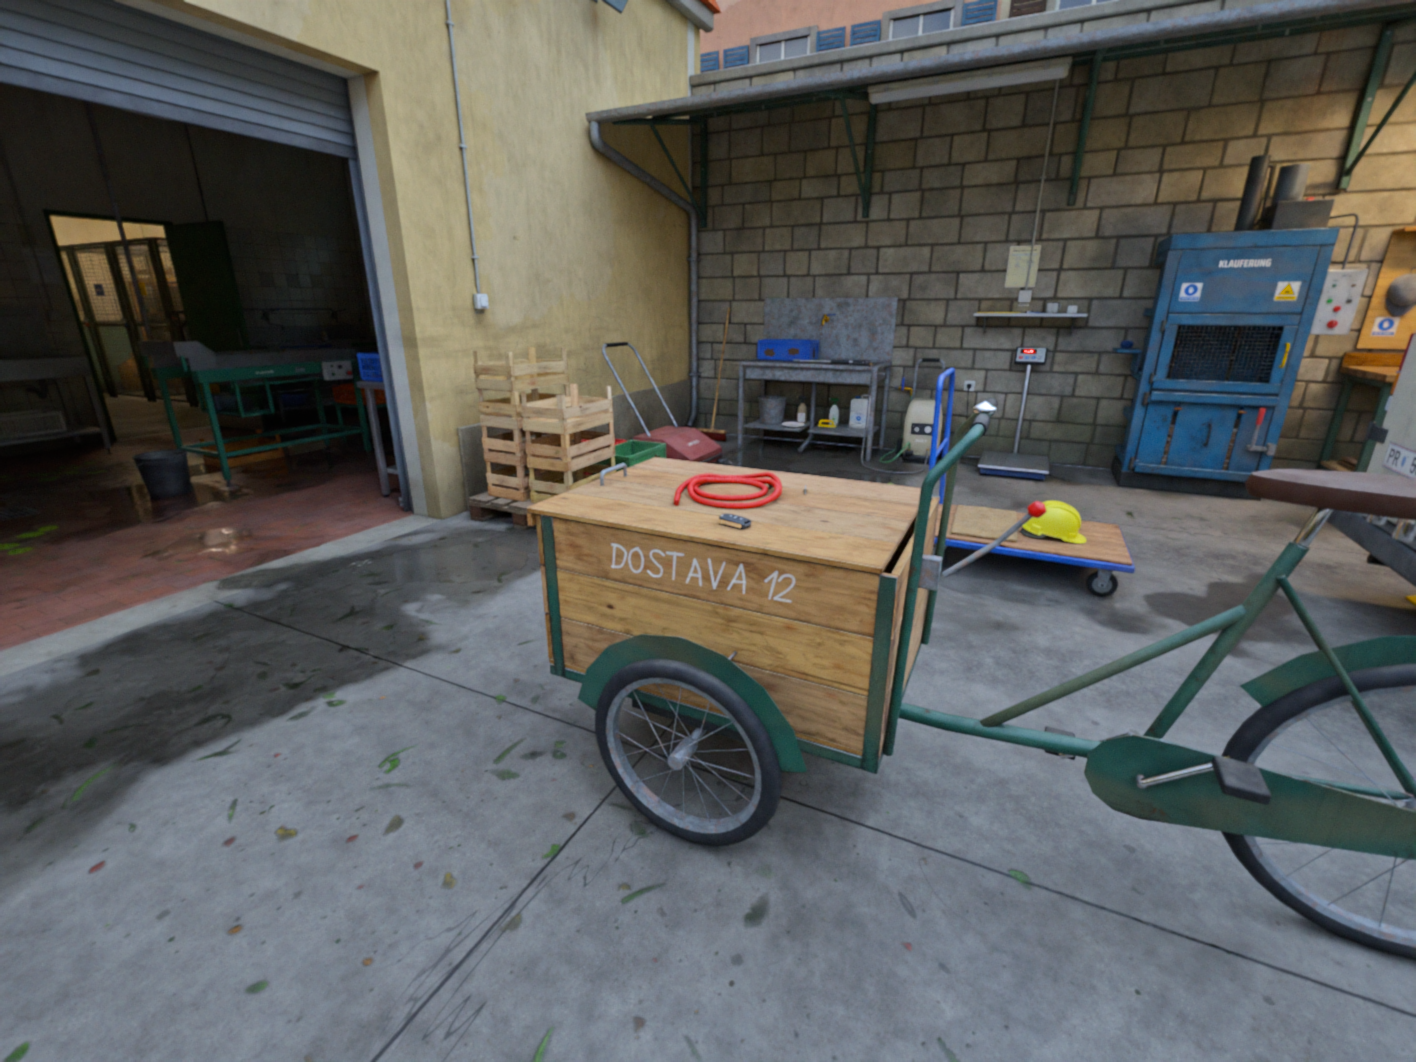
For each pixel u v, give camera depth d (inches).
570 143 178.18
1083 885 57.33
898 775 70.84
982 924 53.71
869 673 51.78
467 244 151.53
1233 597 114.41
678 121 213.59
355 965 50.37
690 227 240.54
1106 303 193.29
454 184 145.86
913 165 206.00
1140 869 58.97
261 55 117.24
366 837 62.56
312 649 97.05
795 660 54.60
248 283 282.71
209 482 190.20
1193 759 51.35
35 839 62.33
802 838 62.43
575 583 63.64
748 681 53.78
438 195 142.50
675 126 224.72
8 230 215.30
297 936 52.70
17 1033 45.65
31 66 92.60
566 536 62.37
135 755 74.04
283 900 55.90
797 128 218.11
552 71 168.15
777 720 53.59
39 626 104.09
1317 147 164.04
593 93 183.77
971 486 185.72
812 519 59.58
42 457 222.18
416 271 140.25
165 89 106.65
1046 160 189.15
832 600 51.38
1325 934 52.84
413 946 51.87
